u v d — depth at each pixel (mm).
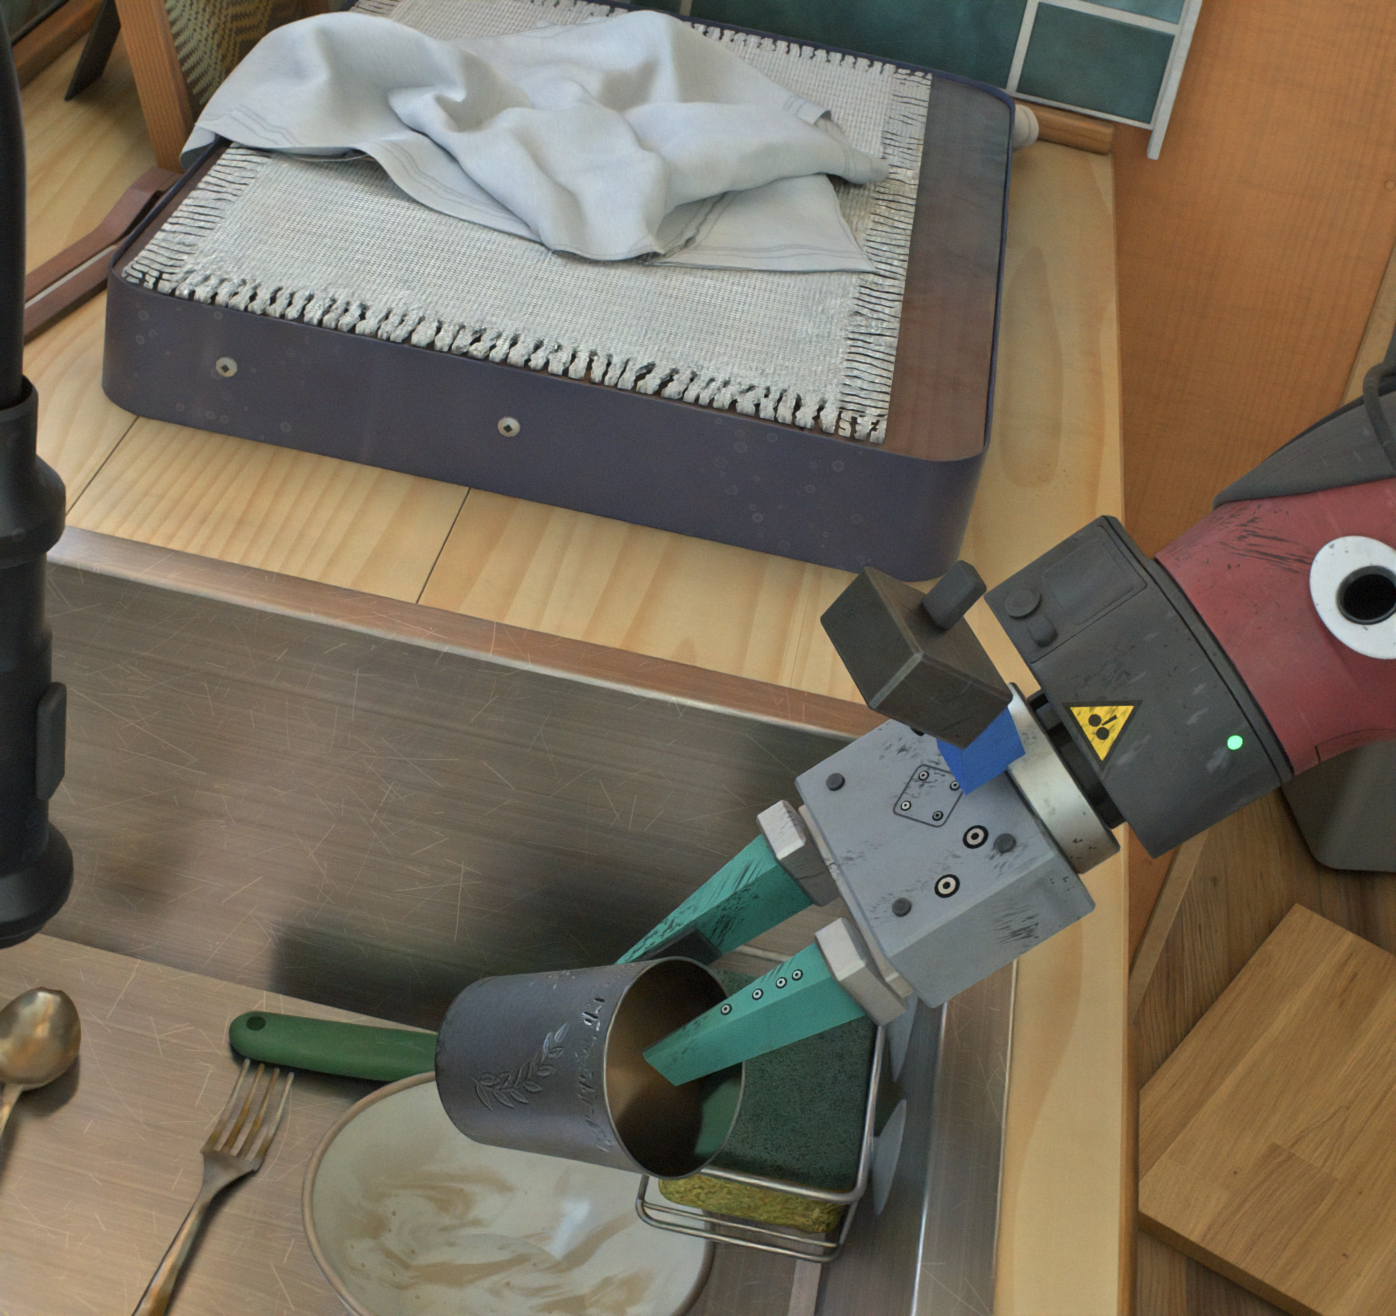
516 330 984
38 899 575
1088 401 1159
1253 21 1412
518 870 945
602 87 1191
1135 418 1581
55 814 964
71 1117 923
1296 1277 1906
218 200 1050
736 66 1247
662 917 948
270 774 936
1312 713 694
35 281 1064
